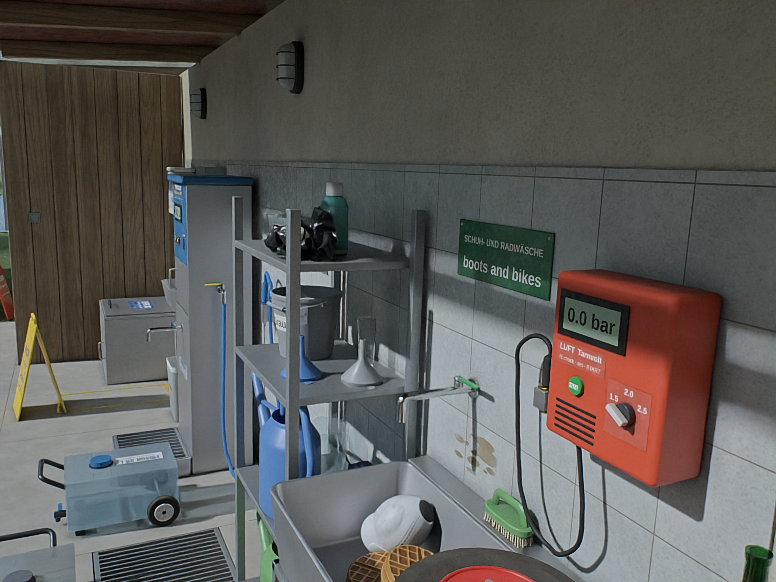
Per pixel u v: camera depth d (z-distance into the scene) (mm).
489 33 1525
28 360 4078
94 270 5302
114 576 2616
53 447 3743
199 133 4775
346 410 2431
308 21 2607
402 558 1532
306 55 2648
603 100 1216
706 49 1018
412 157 1891
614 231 1198
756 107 950
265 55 3167
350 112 2277
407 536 1612
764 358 950
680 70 1063
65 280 5224
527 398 1453
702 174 1027
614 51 1186
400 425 2031
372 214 2137
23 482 3330
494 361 1560
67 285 5236
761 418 959
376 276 2134
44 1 3131
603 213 1220
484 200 1563
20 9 3114
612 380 1069
